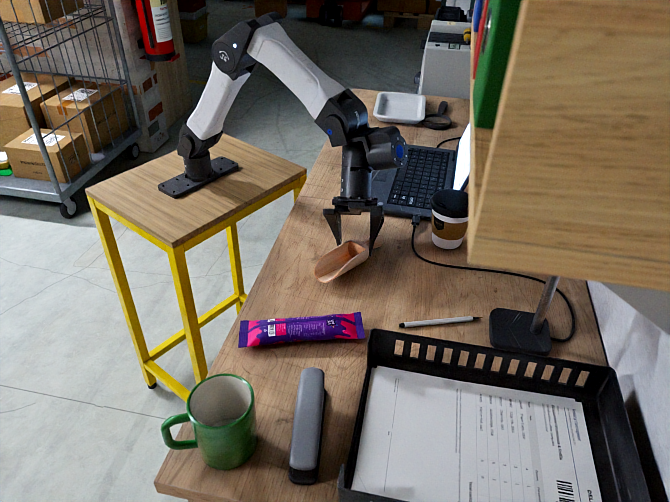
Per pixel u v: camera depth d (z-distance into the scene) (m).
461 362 0.818
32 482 1.415
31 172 2.338
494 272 0.994
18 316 1.908
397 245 1.056
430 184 1.215
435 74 1.729
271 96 3.631
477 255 0.304
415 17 4.984
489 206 0.283
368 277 0.976
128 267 2.140
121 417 1.580
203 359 1.306
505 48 0.375
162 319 1.909
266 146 3.025
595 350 0.843
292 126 3.248
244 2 5.797
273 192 1.263
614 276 0.293
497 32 0.370
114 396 1.640
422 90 1.769
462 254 1.037
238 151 1.391
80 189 2.614
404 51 4.494
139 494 1.394
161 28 2.554
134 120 2.838
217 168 1.295
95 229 2.346
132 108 2.741
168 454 0.686
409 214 1.126
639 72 0.229
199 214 1.151
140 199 1.195
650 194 0.261
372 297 0.933
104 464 1.460
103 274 2.102
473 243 0.300
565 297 0.935
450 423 0.723
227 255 2.214
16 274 2.093
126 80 2.649
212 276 2.105
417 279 0.974
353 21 5.243
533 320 0.838
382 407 0.742
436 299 0.931
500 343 0.829
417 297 0.935
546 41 0.229
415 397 0.756
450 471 0.667
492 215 0.286
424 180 1.232
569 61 0.232
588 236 0.282
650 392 0.677
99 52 2.645
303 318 0.843
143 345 1.550
